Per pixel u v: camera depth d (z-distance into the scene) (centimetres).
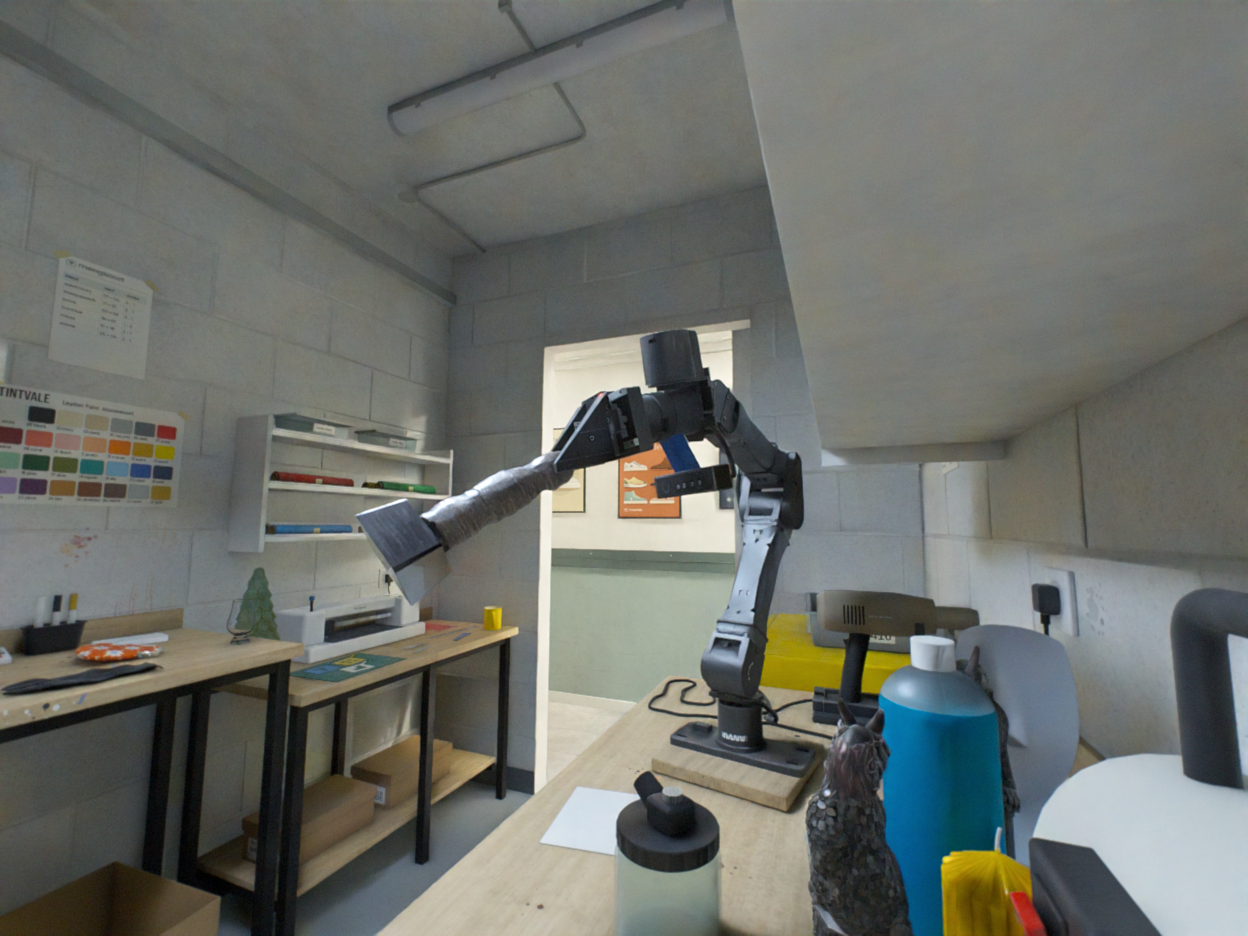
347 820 176.5
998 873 31.5
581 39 155.6
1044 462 77.6
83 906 137.9
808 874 49.9
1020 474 87.9
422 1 147.6
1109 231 27.7
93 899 139.9
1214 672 17.7
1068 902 15.2
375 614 234.3
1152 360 49.0
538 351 262.2
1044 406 67.9
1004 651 55.5
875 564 196.5
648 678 342.7
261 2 148.2
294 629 182.7
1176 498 47.9
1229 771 17.3
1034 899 17.2
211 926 128.8
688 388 65.6
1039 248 29.5
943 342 44.6
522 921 43.7
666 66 168.0
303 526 190.0
